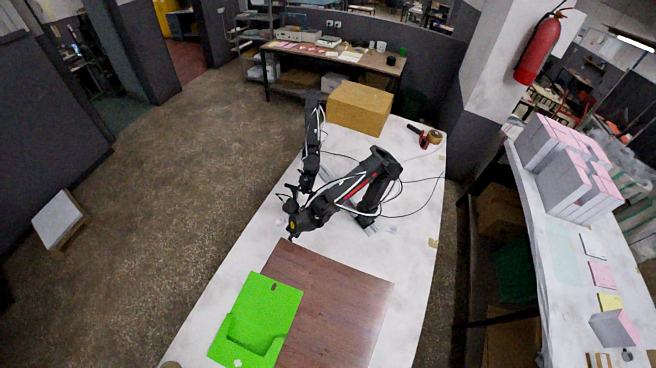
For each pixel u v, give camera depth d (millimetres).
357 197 1099
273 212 1015
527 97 2286
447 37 2249
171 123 2793
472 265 1519
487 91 1578
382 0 10573
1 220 1176
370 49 2629
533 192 1130
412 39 2451
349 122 1401
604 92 3321
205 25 3238
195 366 573
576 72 4358
